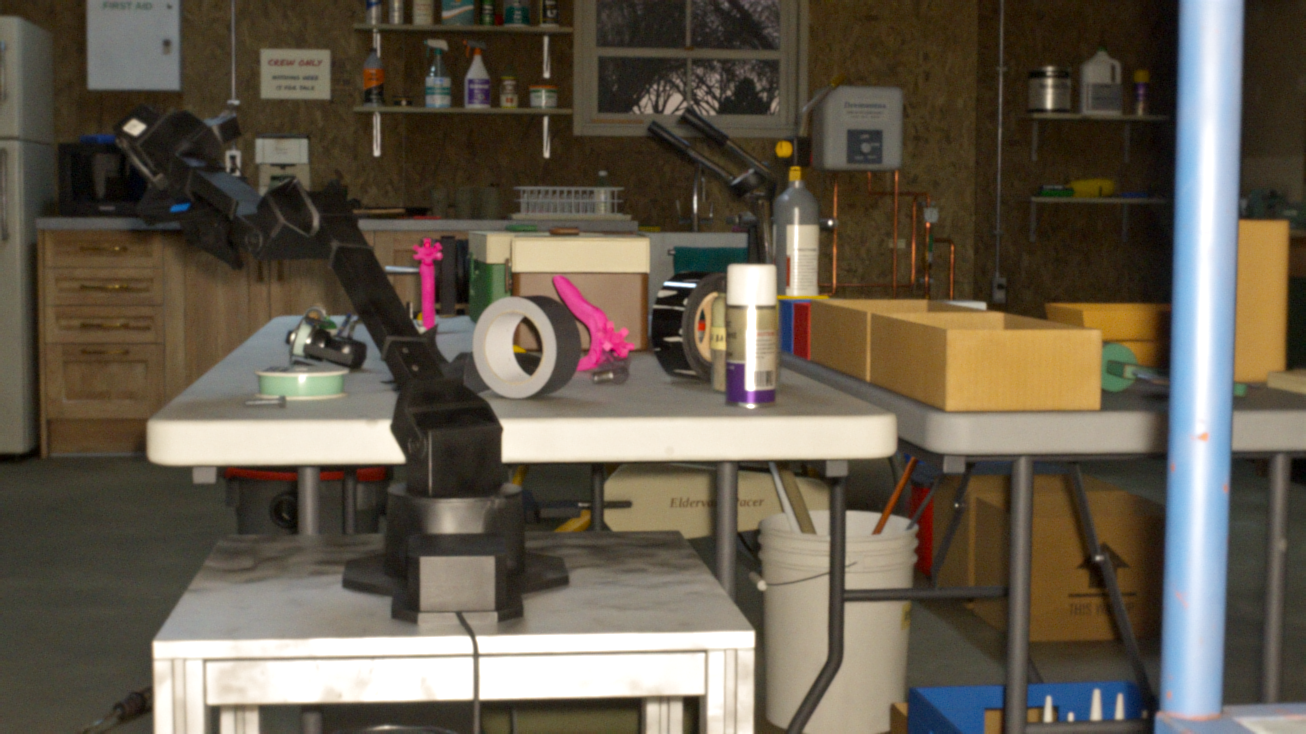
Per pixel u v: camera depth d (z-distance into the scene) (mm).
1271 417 1974
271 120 7631
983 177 8038
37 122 7155
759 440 1883
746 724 1520
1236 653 4030
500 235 3160
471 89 7594
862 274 8001
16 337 6858
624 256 2727
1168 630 838
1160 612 4165
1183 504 828
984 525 4344
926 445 1960
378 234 7149
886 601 3374
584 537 1940
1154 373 2102
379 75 7539
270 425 1820
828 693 3372
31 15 7475
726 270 7243
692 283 2215
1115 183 8117
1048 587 4127
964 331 1936
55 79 7507
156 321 7066
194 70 7576
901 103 7695
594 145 7810
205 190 1931
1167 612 839
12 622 4248
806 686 3385
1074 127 8073
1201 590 827
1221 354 820
